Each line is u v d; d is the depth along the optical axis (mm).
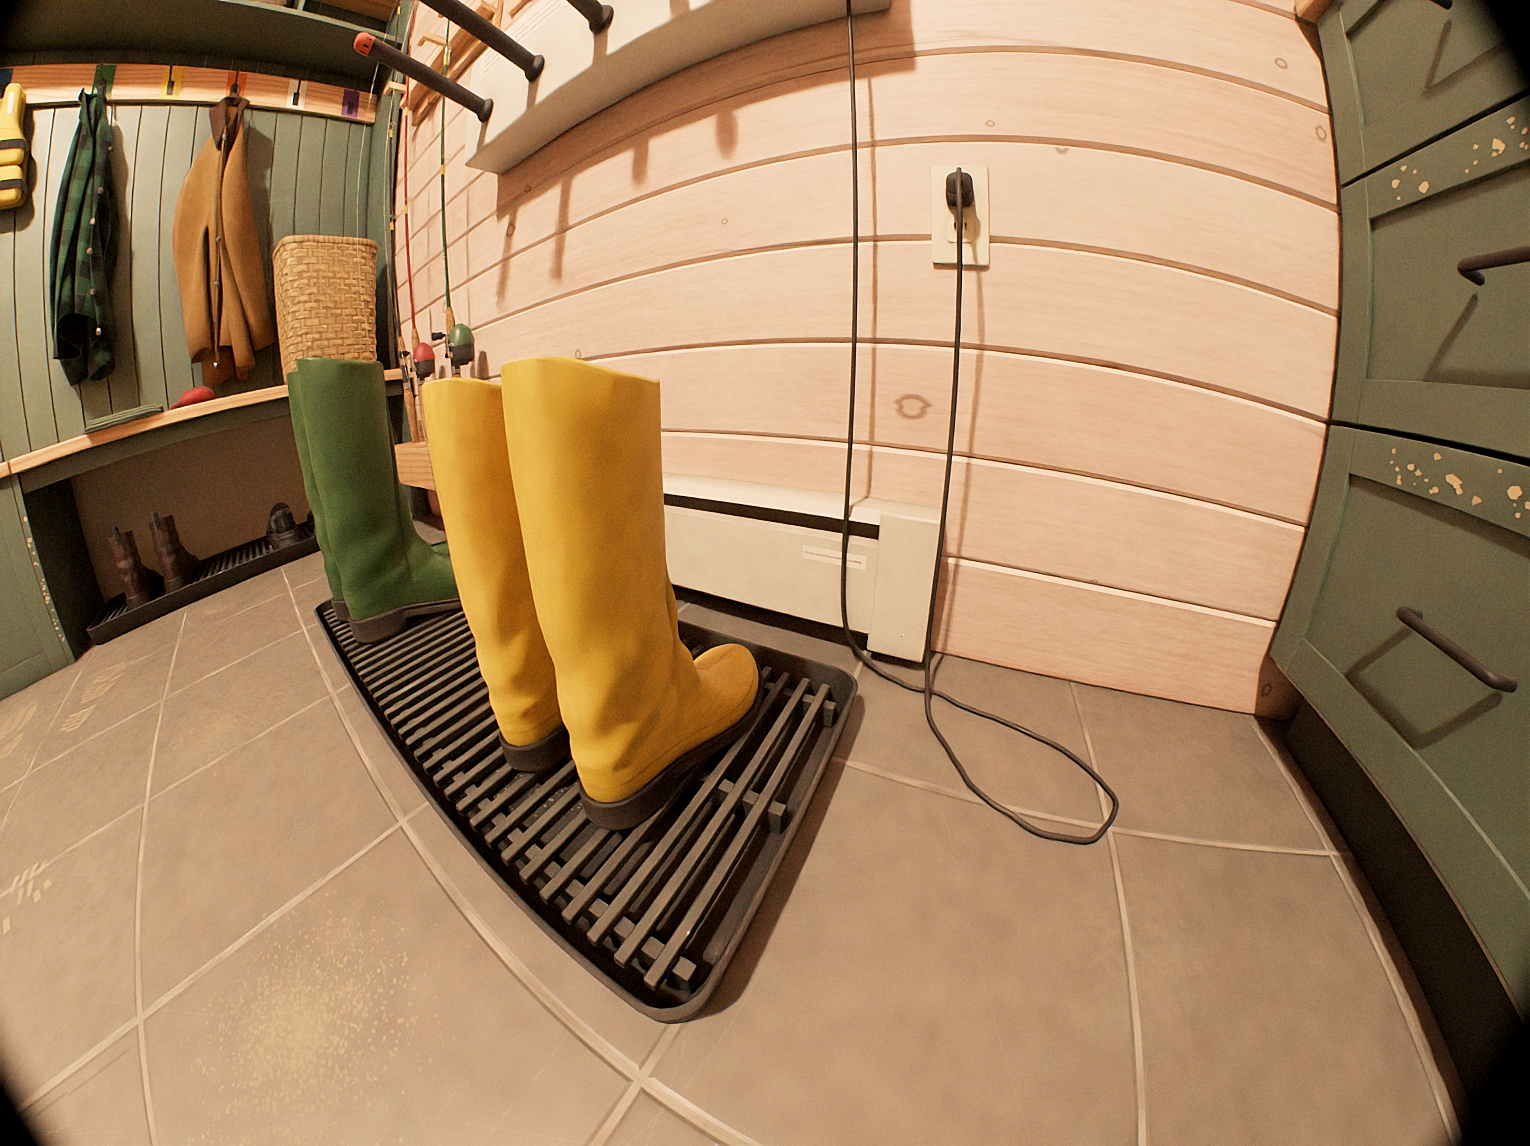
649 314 632
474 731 364
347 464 415
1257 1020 89
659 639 287
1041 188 341
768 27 382
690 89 483
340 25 523
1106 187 303
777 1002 204
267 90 511
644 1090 151
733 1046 178
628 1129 130
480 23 349
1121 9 202
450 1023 159
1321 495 230
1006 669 520
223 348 659
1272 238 209
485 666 297
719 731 366
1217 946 149
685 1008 169
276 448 947
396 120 840
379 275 1044
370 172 969
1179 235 275
